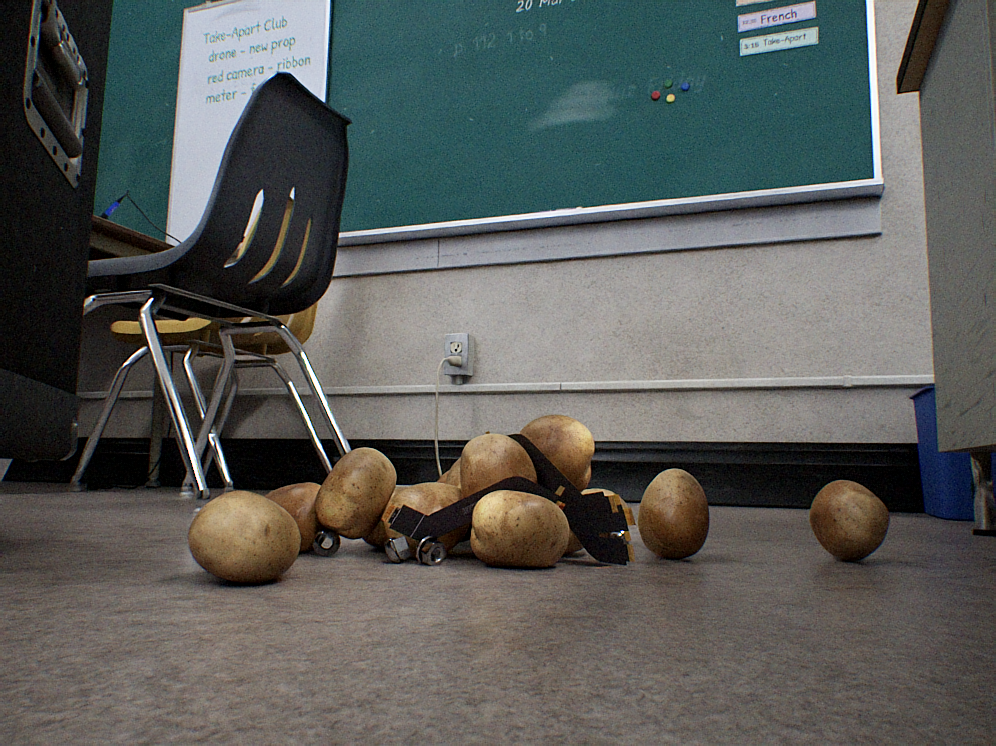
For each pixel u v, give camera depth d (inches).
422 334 87.89
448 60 90.91
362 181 92.94
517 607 17.75
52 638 13.74
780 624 16.38
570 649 13.71
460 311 86.59
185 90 104.20
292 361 93.66
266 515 20.30
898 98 73.30
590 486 78.22
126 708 9.95
